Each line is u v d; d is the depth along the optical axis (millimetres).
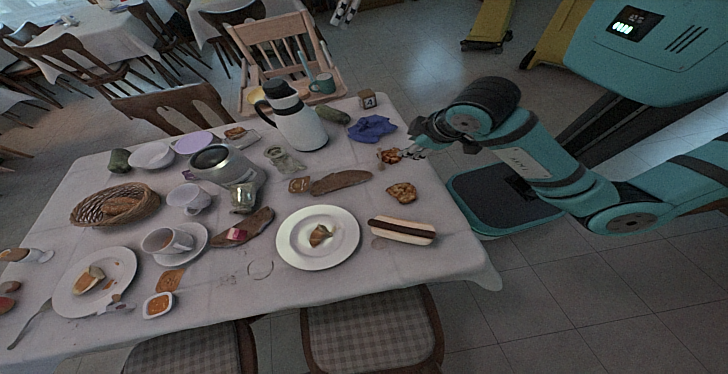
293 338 1037
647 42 330
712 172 263
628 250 1053
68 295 516
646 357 847
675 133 1370
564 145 724
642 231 326
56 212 696
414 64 2193
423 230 462
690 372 810
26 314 521
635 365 839
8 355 475
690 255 1009
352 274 472
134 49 1933
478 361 905
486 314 989
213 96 947
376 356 595
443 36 2425
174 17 2961
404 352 592
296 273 489
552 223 1169
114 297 480
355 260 488
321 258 484
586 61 412
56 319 505
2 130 2588
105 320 488
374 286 454
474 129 272
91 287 509
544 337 919
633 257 1035
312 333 648
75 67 1810
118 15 1975
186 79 2683
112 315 492
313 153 689
